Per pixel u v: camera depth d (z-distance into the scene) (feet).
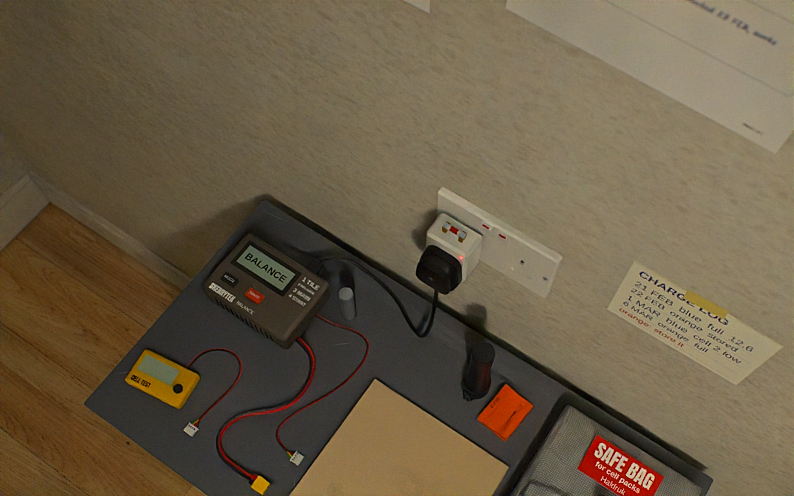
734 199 1.813
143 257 6.212
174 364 3.098
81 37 3.390
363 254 3.479
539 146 2.089
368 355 3.181
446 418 3.083
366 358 3.176
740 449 2.826
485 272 2.896
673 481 2.852
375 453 2.992
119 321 6.233
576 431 2.913
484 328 3.338
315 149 2.911
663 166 1.865
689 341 2.425
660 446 3.057
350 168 2.866
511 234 2.507
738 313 2.164
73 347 6.138
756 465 2.853
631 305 2.457
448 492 2.938
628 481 2.830
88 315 6.248
